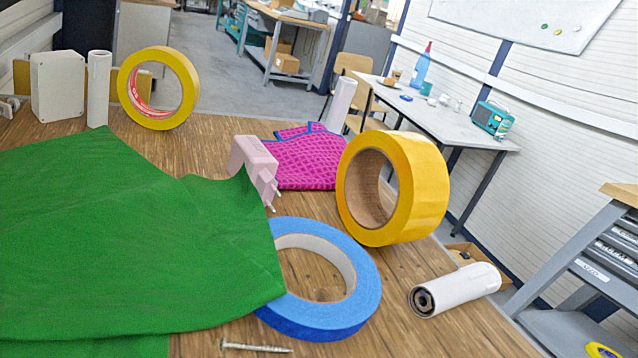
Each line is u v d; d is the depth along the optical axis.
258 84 4.294
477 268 0.267
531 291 1.185
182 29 6.804
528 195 1.654
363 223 0.326
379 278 0.262
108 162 0.392
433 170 0.273
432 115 1.897
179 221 0.320
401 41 2.796
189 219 0.325
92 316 0.209
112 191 0.346
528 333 1.398
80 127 0.456
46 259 0.249
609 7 1.372
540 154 1.610
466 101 2.133
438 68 2.408
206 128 0.511
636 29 1.298
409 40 2.735
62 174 0.357
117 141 0.436
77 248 0.265
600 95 1.387
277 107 3.678
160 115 0.481
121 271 0.257
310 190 0.404
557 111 1.516
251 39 5.884
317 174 0.414
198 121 0.528
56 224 0.268
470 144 1.597
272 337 0.225
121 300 0.231
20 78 0.739
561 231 1.487
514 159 1.753
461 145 1.656
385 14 3.988
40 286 0.229
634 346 1.238
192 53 5.169
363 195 0.357
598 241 1.030
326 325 0.218
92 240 0.275
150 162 0.406
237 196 0.364
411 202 0.263
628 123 1.276
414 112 1.873
